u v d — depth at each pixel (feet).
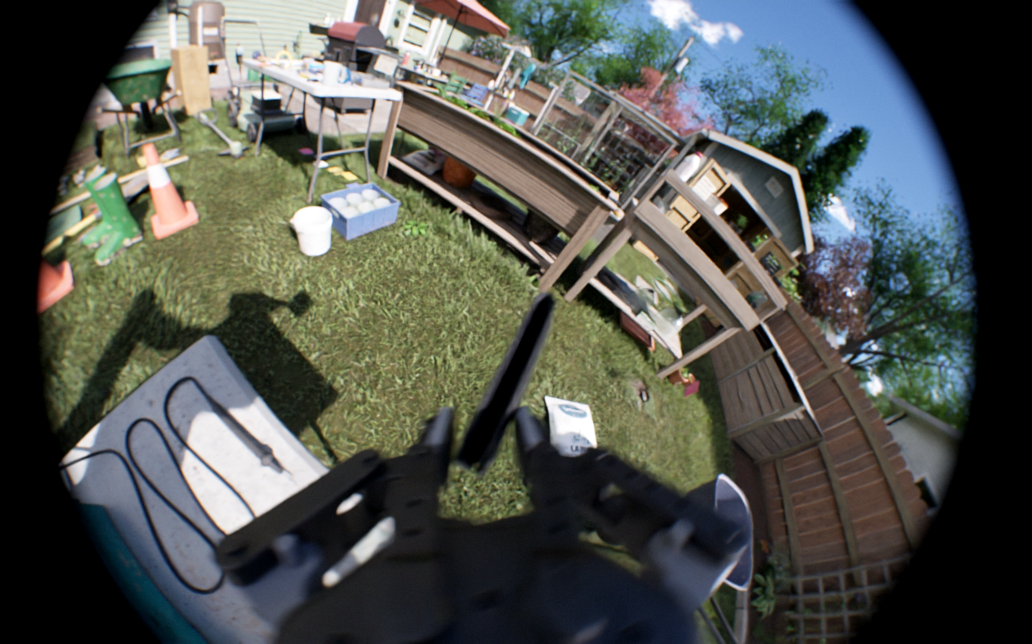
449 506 2.505
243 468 0.439
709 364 8.890
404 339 3.562
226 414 0.467
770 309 3.898
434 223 5.622
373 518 0.213
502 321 4.730
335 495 0.173
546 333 0.495
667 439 4.801
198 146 3.133
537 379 4.286
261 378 2.238
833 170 18.501
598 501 0.250
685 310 11.026
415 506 0.171
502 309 4.926
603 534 2.752
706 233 16.268
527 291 5.567
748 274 10.812
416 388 3.220
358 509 0.221
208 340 0.543
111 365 1.039
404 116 4.638
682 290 13.581
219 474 0.390
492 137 4.311
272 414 0.582
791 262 8.817
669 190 11.647
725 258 14.720
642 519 0.183
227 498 0.371
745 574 1.540
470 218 6.533
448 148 4.785
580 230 4.681
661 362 6.810
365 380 2.937
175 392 0.406
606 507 0.244
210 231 2.661
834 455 4.036
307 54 8.463
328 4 6.862
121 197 1.197
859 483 2.835
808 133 18.179
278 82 7.752
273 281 2.945
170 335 1.717
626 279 9.279
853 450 3.502
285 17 5.786
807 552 3.071
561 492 0.186
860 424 3.639
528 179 4.569
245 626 0.205
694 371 7.594
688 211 10.849
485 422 0.432
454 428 0.396
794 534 3.740
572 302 6.289
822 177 19.176
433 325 3.955
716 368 8.847
